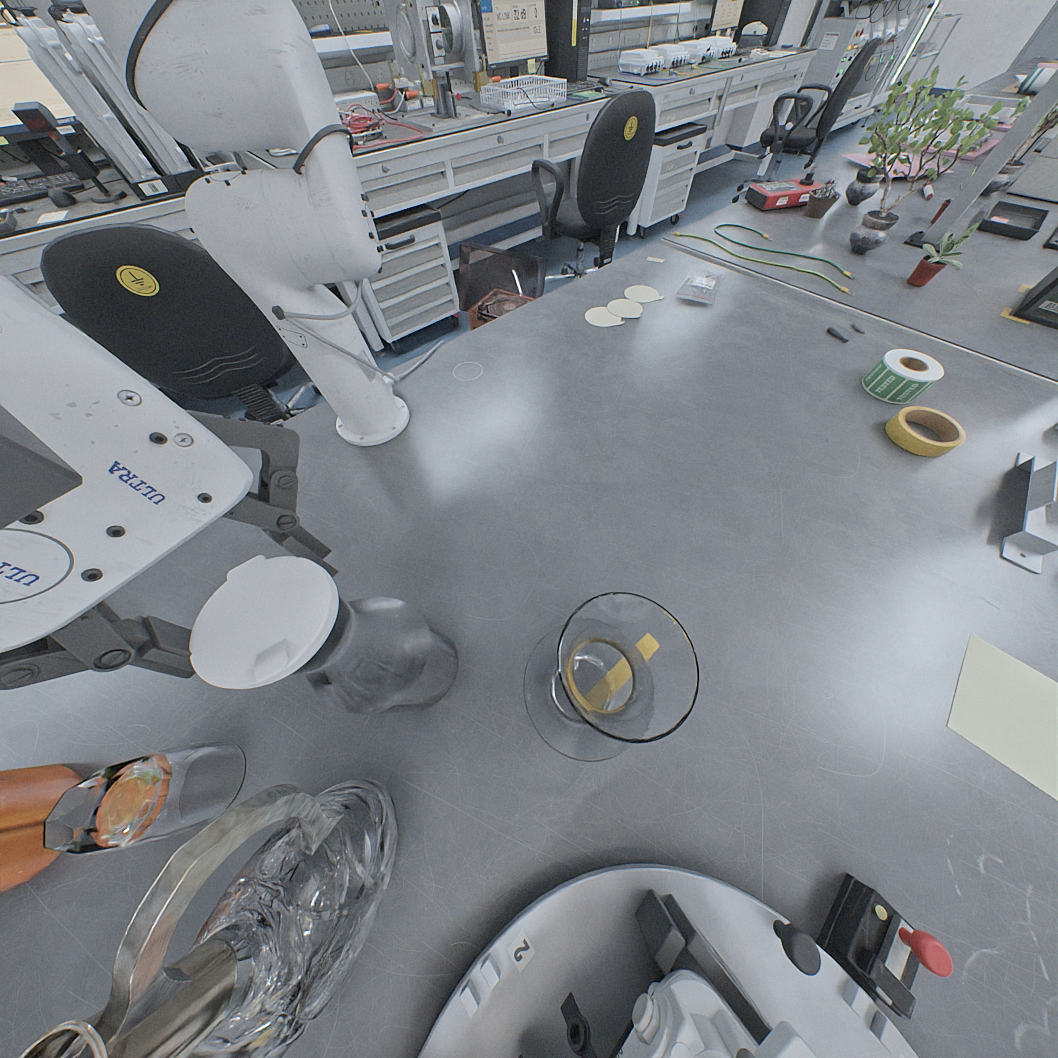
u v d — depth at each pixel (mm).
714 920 257
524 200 2790
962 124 700
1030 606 405
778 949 249
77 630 125
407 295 1905
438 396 622
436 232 1801
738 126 3945
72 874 297
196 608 420
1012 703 353
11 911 285
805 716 350
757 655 381
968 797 314
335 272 369
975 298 770
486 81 1662
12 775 301
